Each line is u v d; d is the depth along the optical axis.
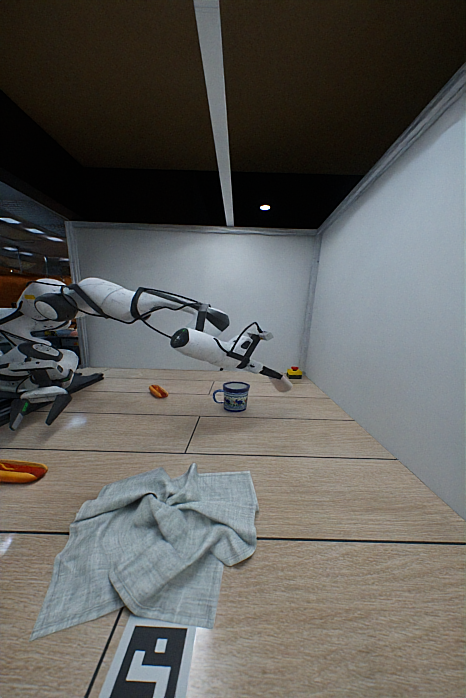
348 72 0.860
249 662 0.221
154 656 0.222
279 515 0.386
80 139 1.239
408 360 0.535
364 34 0.744
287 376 1.284
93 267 1.246
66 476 0.460
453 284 0.432
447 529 0.369
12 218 1.920
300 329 1.326
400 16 0.698
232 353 0.572
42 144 1.178
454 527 0.373
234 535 0.328
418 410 0.498
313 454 0.562
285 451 0.571
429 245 0.493
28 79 0.925
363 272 0.756
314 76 0.878
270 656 0.225
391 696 0.203
